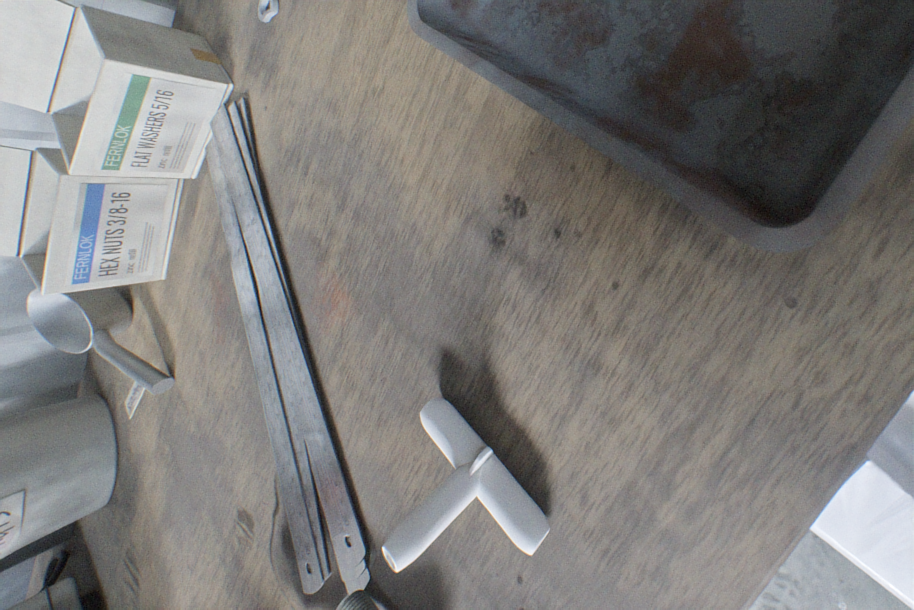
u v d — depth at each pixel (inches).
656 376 5.56
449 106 7.54
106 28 10.03
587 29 6.16
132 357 12.55
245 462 10.39
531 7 6.66
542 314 6.44
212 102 11.23
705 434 5.24
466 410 7.09
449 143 7.50
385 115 8.36
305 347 9.20
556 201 6.40
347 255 8.77
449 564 7.14
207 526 11.18
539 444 6.38
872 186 4.52
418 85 7.94
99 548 14.81
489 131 7.07
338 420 8.71
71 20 10.25
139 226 12.04
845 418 4.56
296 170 9.79
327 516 8.60
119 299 13.89
